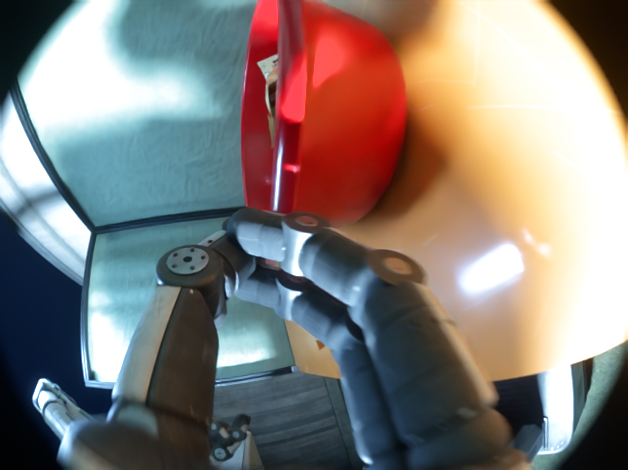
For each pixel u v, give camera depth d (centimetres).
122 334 74.1
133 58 38.1
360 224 31.3
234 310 95.7
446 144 16.0
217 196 105.6
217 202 111.6
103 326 71.6
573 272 7.0
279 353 91.2
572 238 7.1
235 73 56.7
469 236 15.4
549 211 8.6
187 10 32.5
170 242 103.6
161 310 5.5
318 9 12.2
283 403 210.2
